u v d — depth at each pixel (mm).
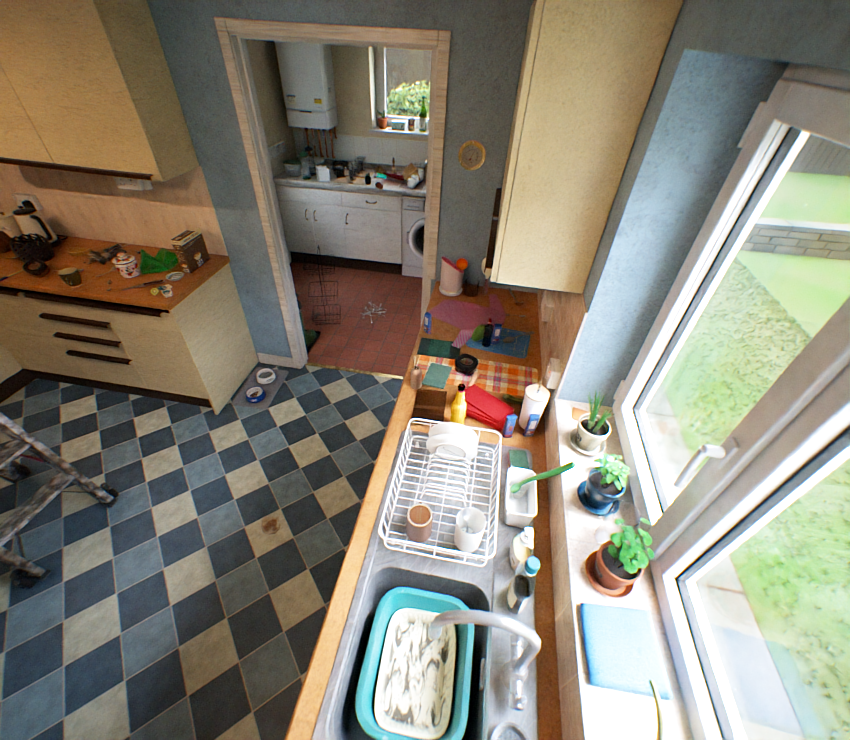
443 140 1941
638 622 913
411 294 4076
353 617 1063
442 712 1040
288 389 2987
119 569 1989
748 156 845
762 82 831
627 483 1221
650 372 1220
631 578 932
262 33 1793
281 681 1680
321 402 2901
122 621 1823
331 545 2122
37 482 2332
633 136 1024
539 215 1193
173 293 2239
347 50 3602
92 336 2468
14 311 2445
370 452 2588
